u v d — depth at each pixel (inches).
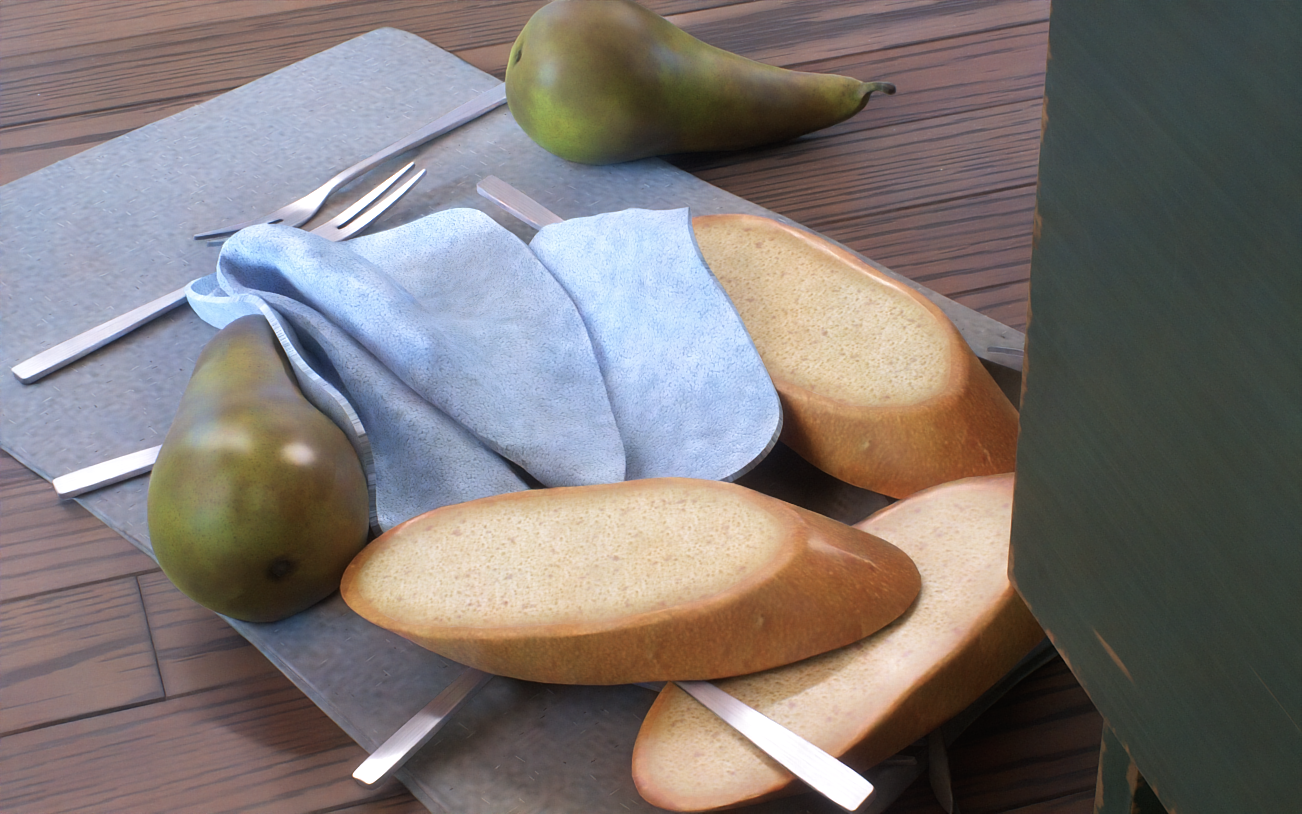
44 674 27.55
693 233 29.62
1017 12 39.67
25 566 29.08
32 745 26.65
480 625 25.84
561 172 35.68
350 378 29.95
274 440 26.88
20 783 26.19
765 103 35.67
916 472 27.67
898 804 25.64
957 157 36.07
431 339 29.83
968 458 27.63
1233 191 15.79
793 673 25.26
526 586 26.12
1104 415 18.44
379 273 30.94
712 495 26.47
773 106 35.74
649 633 25.17
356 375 29.90
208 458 26.76
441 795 25.75
